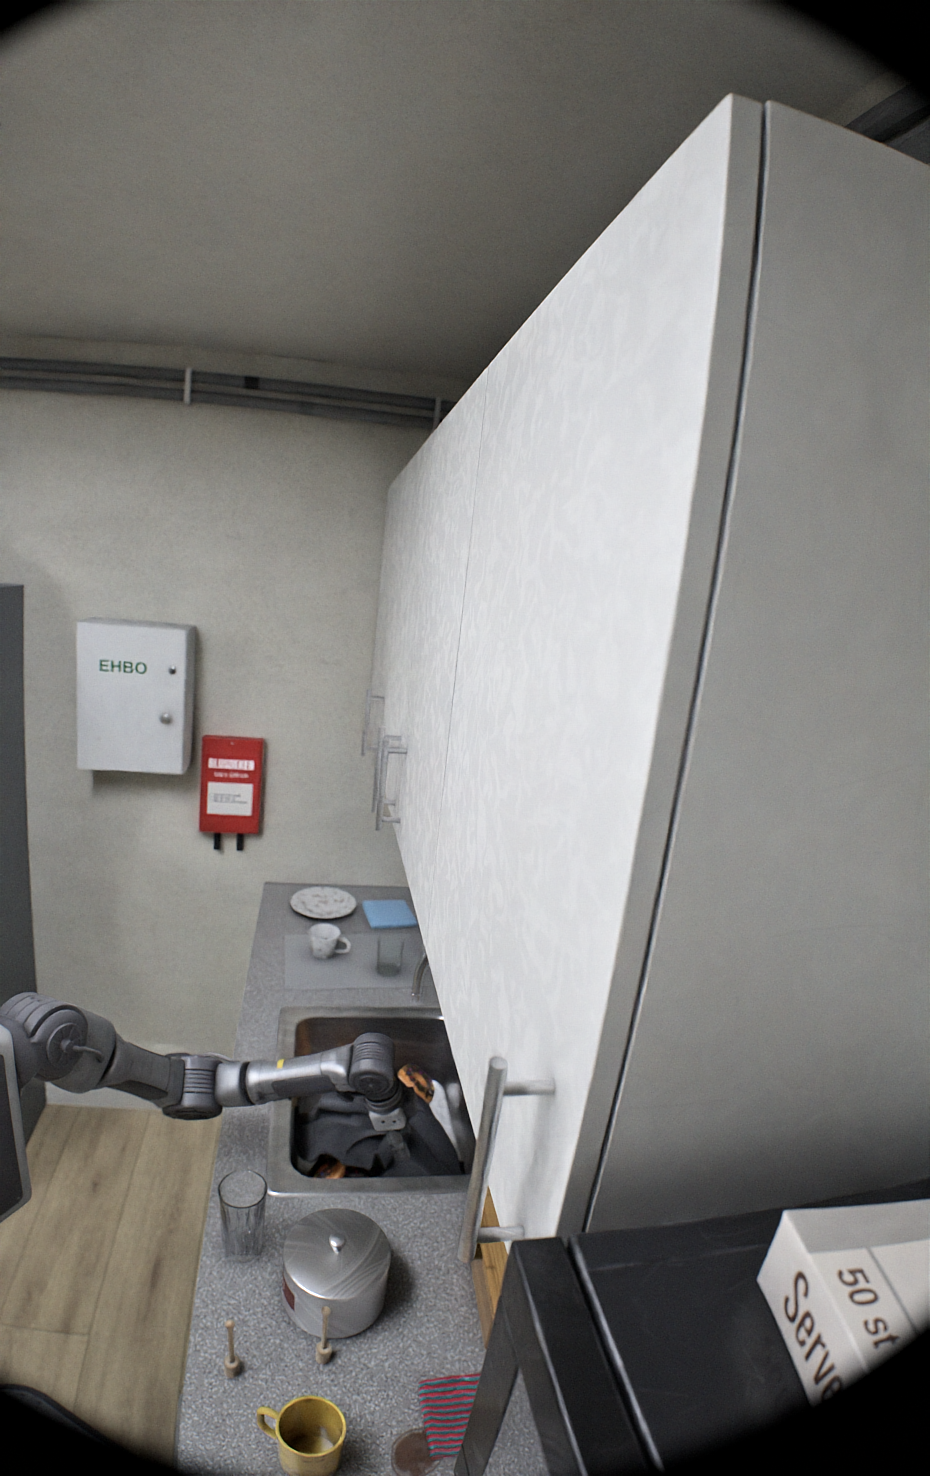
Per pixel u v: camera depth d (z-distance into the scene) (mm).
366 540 2042
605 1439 233
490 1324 841
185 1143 2207
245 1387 763
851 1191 425
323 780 2177
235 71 709
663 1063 374
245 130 834
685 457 317
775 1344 274
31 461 1872
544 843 475
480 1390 355
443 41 642
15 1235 1752
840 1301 250
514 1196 473
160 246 1215
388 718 1548
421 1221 1062
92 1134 2180
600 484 419
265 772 2147
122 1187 1992
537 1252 330
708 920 358
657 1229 345
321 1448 687
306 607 2059
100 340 1830
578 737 427
